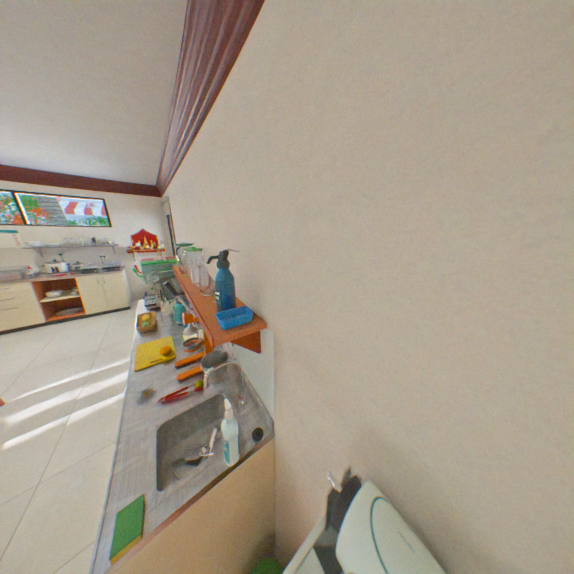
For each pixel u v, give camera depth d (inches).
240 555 37.98
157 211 178.26
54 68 45.89
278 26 20.38
